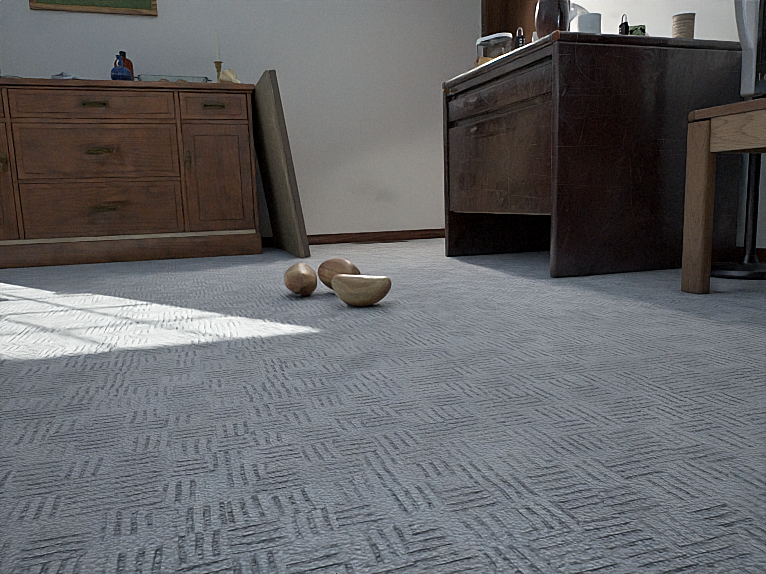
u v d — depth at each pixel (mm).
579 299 1614
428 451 683
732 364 981
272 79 2814
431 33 3917
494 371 983
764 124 1420
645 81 2018
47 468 669
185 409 847
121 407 864
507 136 2249
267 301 1737
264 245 3765
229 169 3189
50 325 1482
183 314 1574
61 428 789
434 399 857
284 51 3658
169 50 3468
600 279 1966
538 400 839
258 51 3614
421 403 842
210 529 534
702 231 1603
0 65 3232
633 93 2011
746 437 694
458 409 814
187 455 692
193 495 597
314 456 679
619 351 1081
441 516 544
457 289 1849
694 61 2066
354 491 595
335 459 670
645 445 681
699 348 1085
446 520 537
